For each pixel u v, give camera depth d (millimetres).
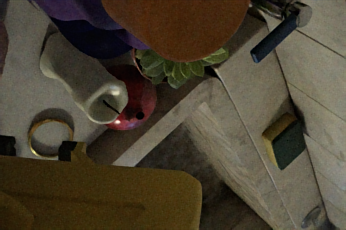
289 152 789
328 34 493
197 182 230
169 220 194
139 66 472
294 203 1007
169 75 454
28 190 206
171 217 196
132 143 596
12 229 181
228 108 672
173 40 188
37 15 454
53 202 204
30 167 227
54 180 218
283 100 748
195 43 196
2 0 423
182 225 192
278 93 728
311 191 1029
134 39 274
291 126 749
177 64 467
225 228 1228
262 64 663
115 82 414
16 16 441
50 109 526
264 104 721
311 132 790
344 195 901
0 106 484
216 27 198
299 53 593
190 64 465
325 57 540
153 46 184
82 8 222
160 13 176
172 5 177
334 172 846
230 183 1158
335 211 1063
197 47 198
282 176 896
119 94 425
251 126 733
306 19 402
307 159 923
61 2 236
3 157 235
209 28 196
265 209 989
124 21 192
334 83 571
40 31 465
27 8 443
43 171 225
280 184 911
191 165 1119
